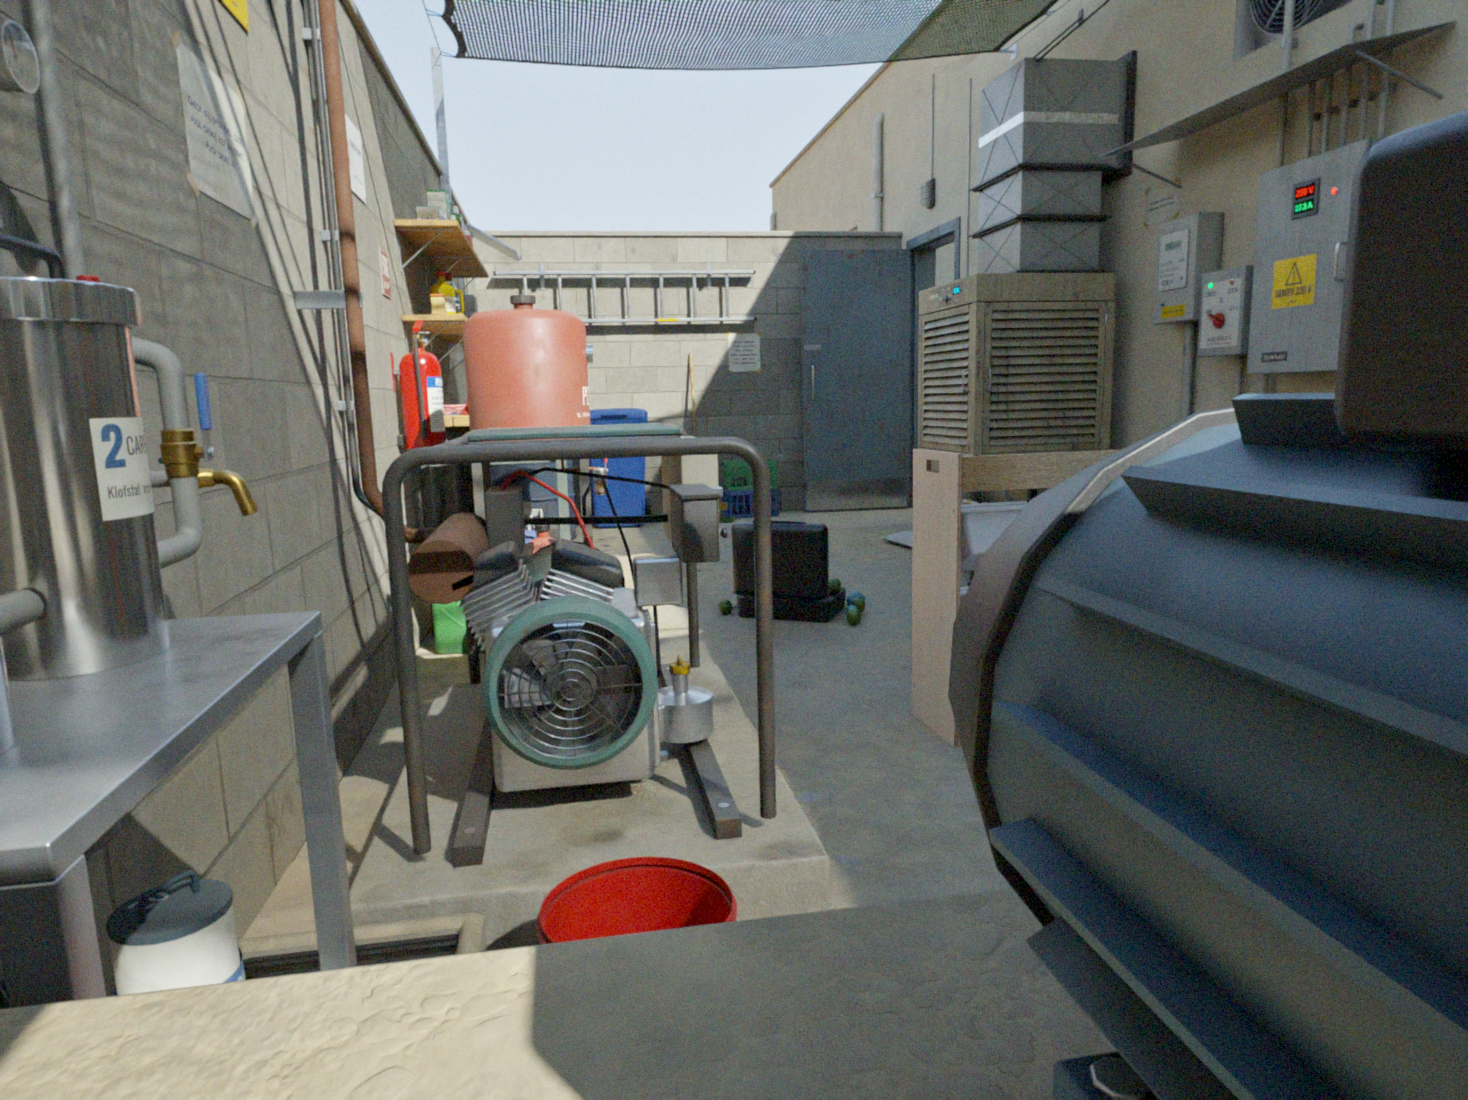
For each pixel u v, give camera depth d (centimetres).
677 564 193.2
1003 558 23.1
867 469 763.2
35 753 57.2
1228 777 14.0
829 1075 27.0
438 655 357.6
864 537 623.4
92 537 73.7
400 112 395.1
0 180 106.0
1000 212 472.0
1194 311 397.6
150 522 79.2
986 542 244.6
